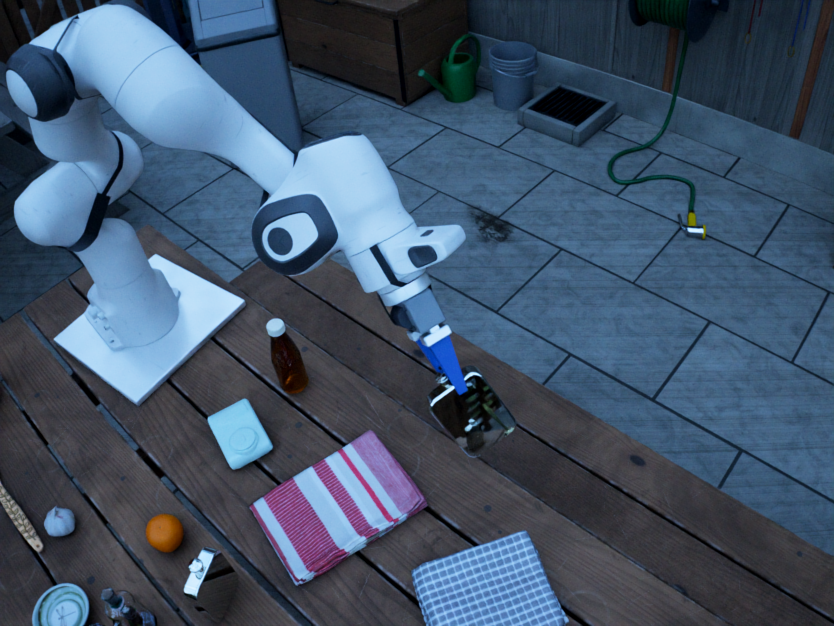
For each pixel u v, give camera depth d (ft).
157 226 9.317
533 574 2.888
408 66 10.505
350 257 2.510
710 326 7.248
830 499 5.673
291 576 3.136
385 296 2.556
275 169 2.818
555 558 3.123
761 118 8.845
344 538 3.239
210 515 3.414
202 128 2.579
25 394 4.078
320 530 3.278
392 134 10.445
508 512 3.315
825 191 8.744
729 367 6.836
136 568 3.218
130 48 2.374
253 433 3.608
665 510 4.302
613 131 10.078
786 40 7.943
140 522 3.402
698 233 8.189
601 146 9.810
